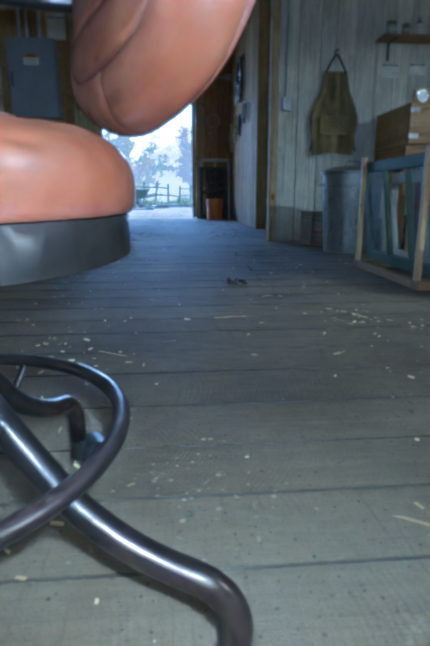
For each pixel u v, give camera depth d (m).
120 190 0.311
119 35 0.359
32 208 0.236
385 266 2.825
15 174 0.226
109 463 0.358
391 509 0.640
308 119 4.214
